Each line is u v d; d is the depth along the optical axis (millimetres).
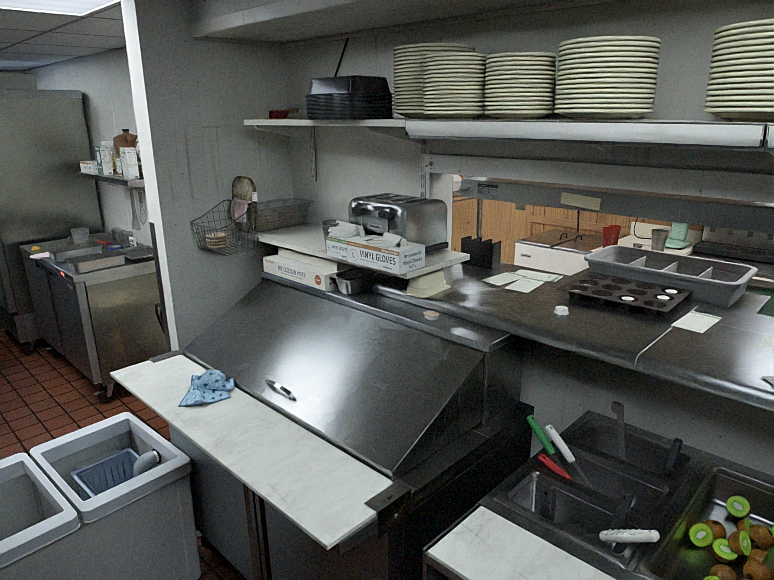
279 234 2358
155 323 3673
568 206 1745
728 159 1373
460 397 1544
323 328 1929
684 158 1443
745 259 3437
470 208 5203
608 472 1520
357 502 1302
